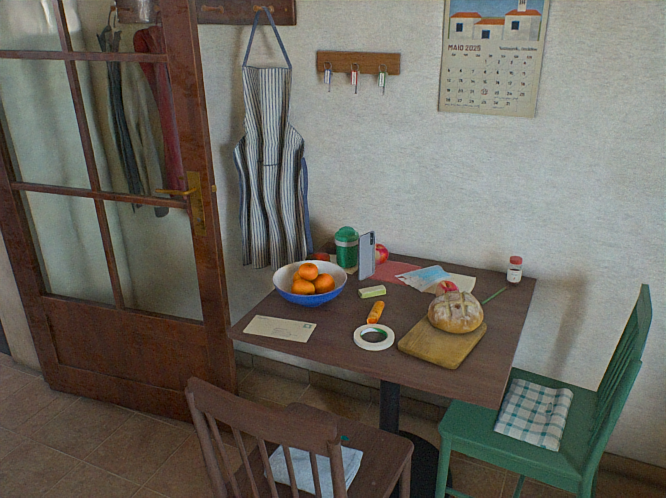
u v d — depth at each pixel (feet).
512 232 6.414
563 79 5.579
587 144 5.720
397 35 6.086
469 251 6.729
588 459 5.033
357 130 6.720
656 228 5.759
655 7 5.041
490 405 4.642
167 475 7.159
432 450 7.403
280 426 3.929
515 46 5.623
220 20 6.840
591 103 5.558
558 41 5.467
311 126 6.957
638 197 5.716
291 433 3.918
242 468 5.295
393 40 6.125
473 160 6.276
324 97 6.731
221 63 7.140
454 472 7.109
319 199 7.327
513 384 6.272
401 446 5.503
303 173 6.823
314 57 6.584
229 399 4.067
